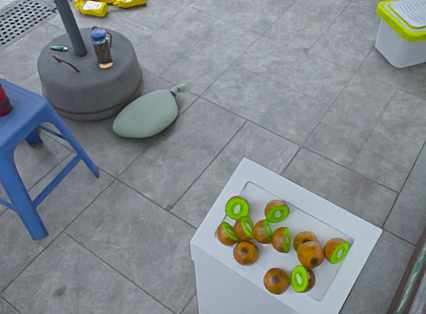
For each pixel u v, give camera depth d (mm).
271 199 974
